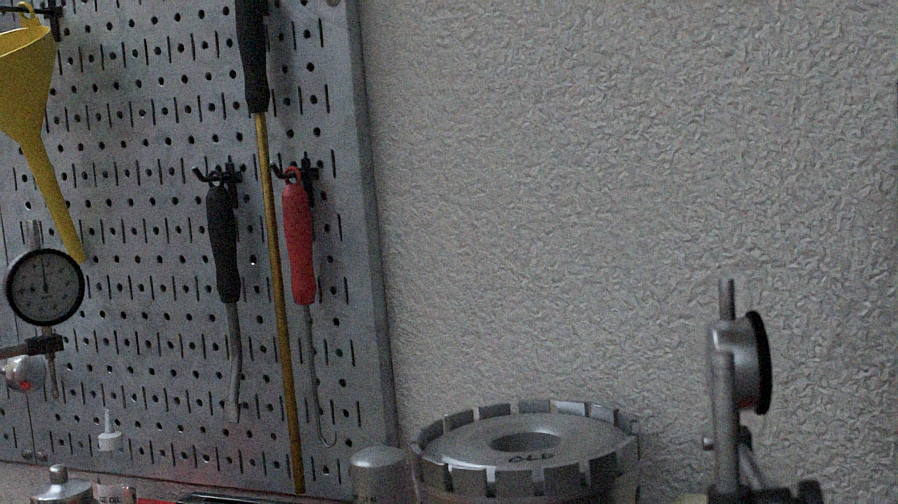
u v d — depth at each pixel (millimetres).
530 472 744
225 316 1033
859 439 817
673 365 871
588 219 883
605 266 883
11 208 1133
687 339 863
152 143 1038
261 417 1034
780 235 819
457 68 911
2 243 1147
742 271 835
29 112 1011
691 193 843
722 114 823
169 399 1080
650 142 851
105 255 1087
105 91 1053
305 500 1051
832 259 805
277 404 1023
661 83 840
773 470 849
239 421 1046
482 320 938
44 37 996
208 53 994
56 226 1074
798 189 808
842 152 790
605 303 888
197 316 1048
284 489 1036
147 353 1083
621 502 776
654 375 879
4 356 900
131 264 1074
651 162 853
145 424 1099
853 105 782
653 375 880
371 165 957
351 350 979
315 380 974
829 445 827
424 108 930
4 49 1056
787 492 589
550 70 876
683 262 854
